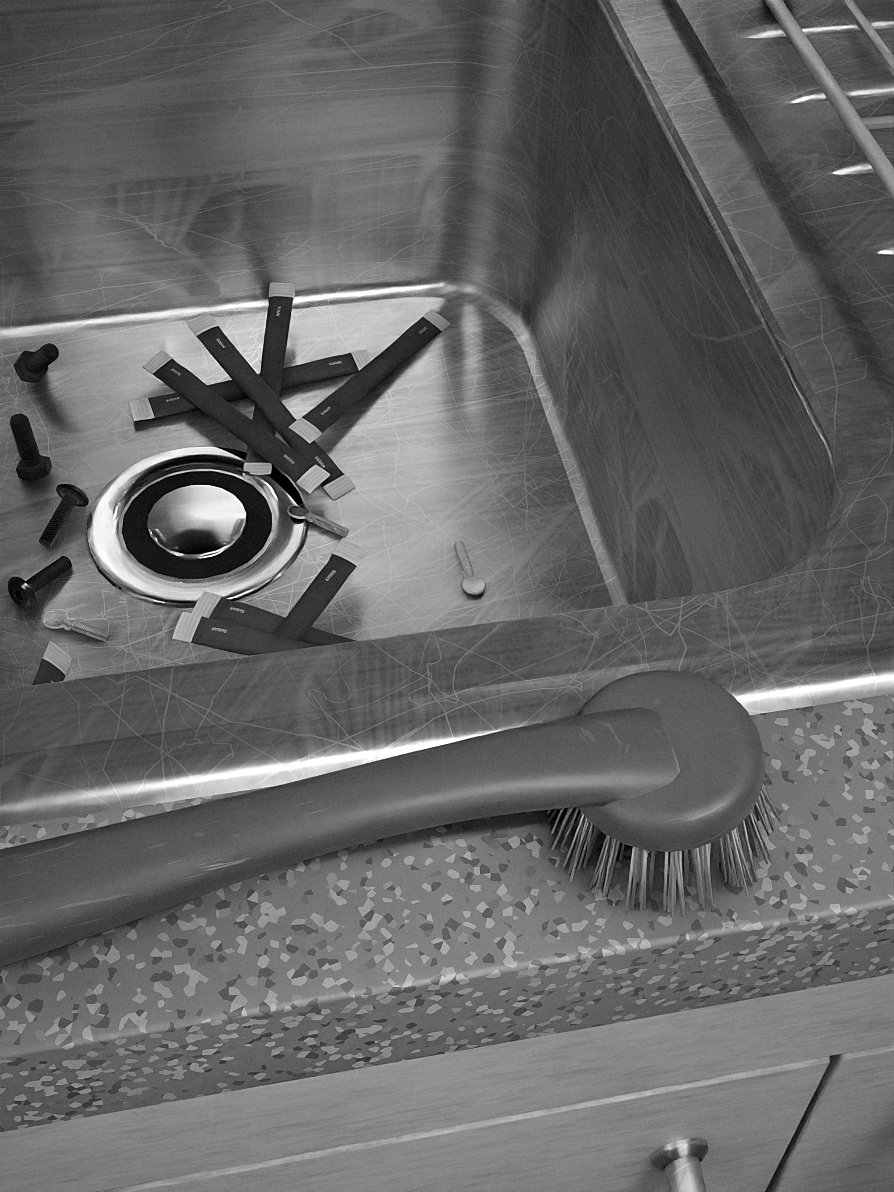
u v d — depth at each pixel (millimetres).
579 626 389
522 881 344
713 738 326
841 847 352
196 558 630
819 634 390
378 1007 331
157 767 356
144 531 641
